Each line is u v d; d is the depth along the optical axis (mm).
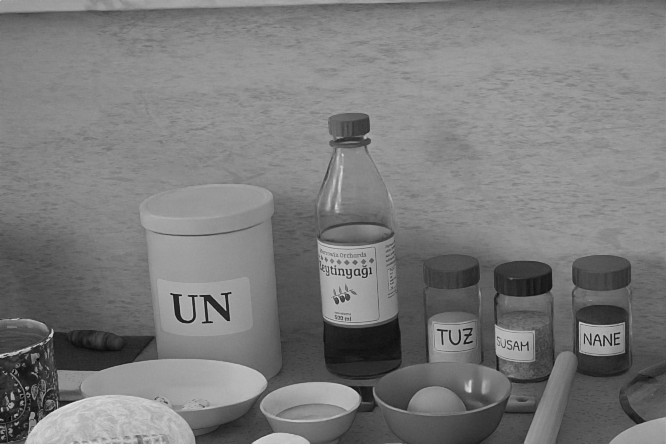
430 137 1242
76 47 1308
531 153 1222
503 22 1198
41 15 1309
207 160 1304
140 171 1325
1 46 1328
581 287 1162
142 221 1188
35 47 1319
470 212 1251
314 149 1274
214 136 1296
